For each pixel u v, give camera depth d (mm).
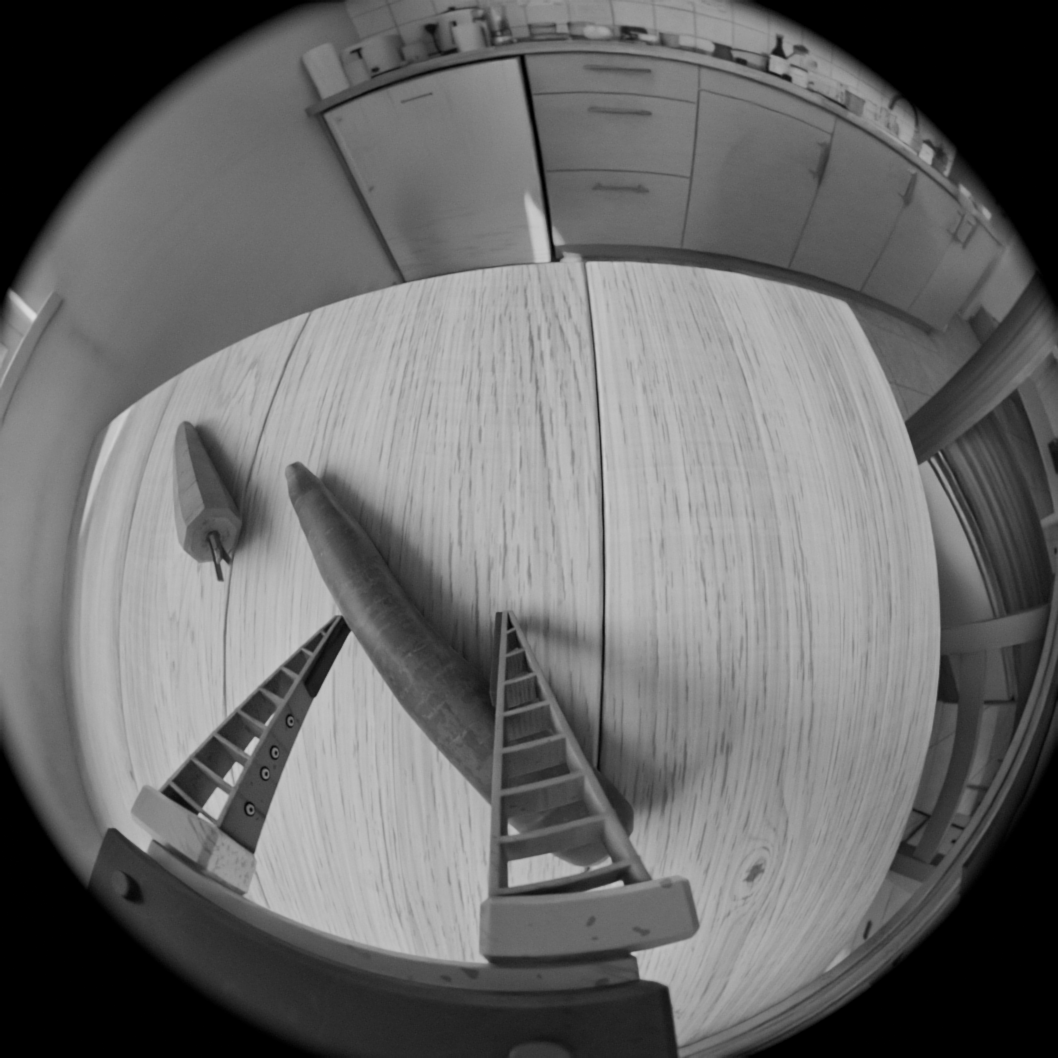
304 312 728
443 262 1103
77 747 122
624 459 124
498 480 127
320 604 124
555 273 154
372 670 115
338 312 170
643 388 130
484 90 454
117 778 110
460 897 87
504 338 145
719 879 77
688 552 113
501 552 121
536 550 119
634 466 123
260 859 94
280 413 154
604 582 118
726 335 133
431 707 87
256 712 71
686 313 138
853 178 422
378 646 95
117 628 142
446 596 119
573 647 110
